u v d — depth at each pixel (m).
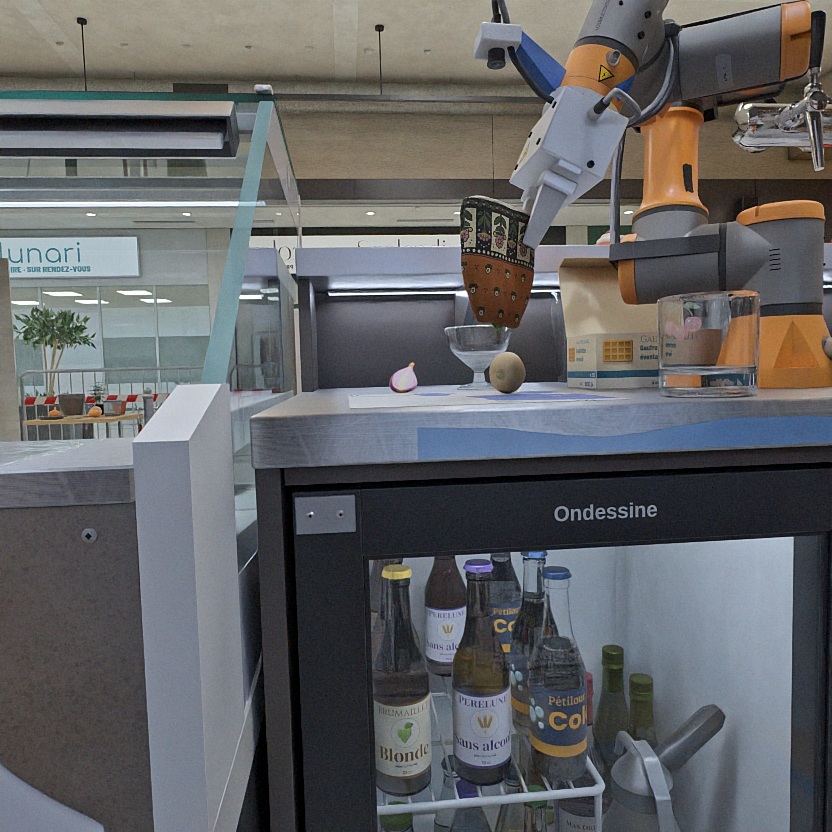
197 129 0.884
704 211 0.785
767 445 0.524
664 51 0.620
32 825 0.351
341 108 4.972
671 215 0.775
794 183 5.706
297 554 0.520
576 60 0.576
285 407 0.597
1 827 0.350
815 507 0.561
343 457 0.491
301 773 0.601
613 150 0.551
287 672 0.518
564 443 0.507
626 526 0.546
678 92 0.643
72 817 0.353
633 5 0.564
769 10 0.593
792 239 0.711
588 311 0.941
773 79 0.613
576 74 0.571
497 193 5.459
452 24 4.310
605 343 0.820
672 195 0.785
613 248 0.797
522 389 0.909
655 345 0.826
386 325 1.264
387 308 1.262
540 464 0.535
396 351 1.269
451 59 4.796
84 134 0.844
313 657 0.527
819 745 0.582
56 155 0.877
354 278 1.070
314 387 1.098
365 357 1.264
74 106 0.856
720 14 4.277
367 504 0.523
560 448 0.507
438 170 5.398
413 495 0.526
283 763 0.523
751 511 0.556
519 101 4.418
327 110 4.983
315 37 4.428
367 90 4.924
